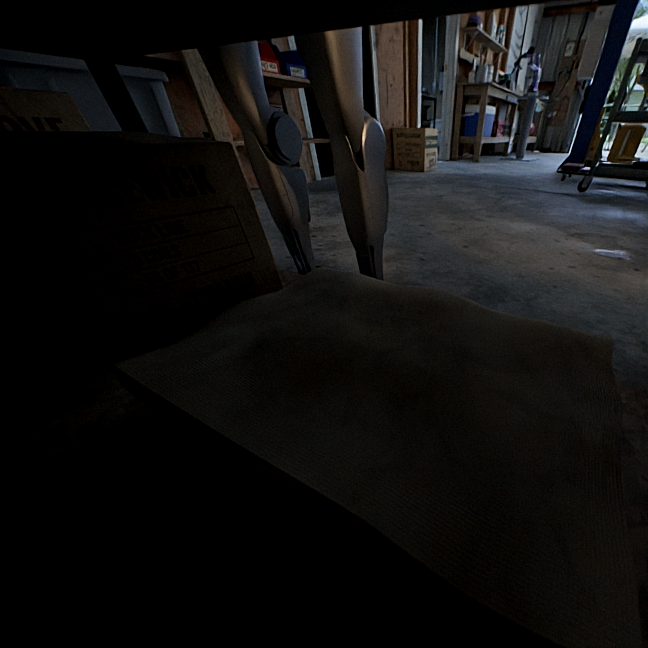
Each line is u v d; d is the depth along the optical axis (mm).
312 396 225
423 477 172
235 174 399
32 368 359
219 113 1257
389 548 154
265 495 245
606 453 193
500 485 167
